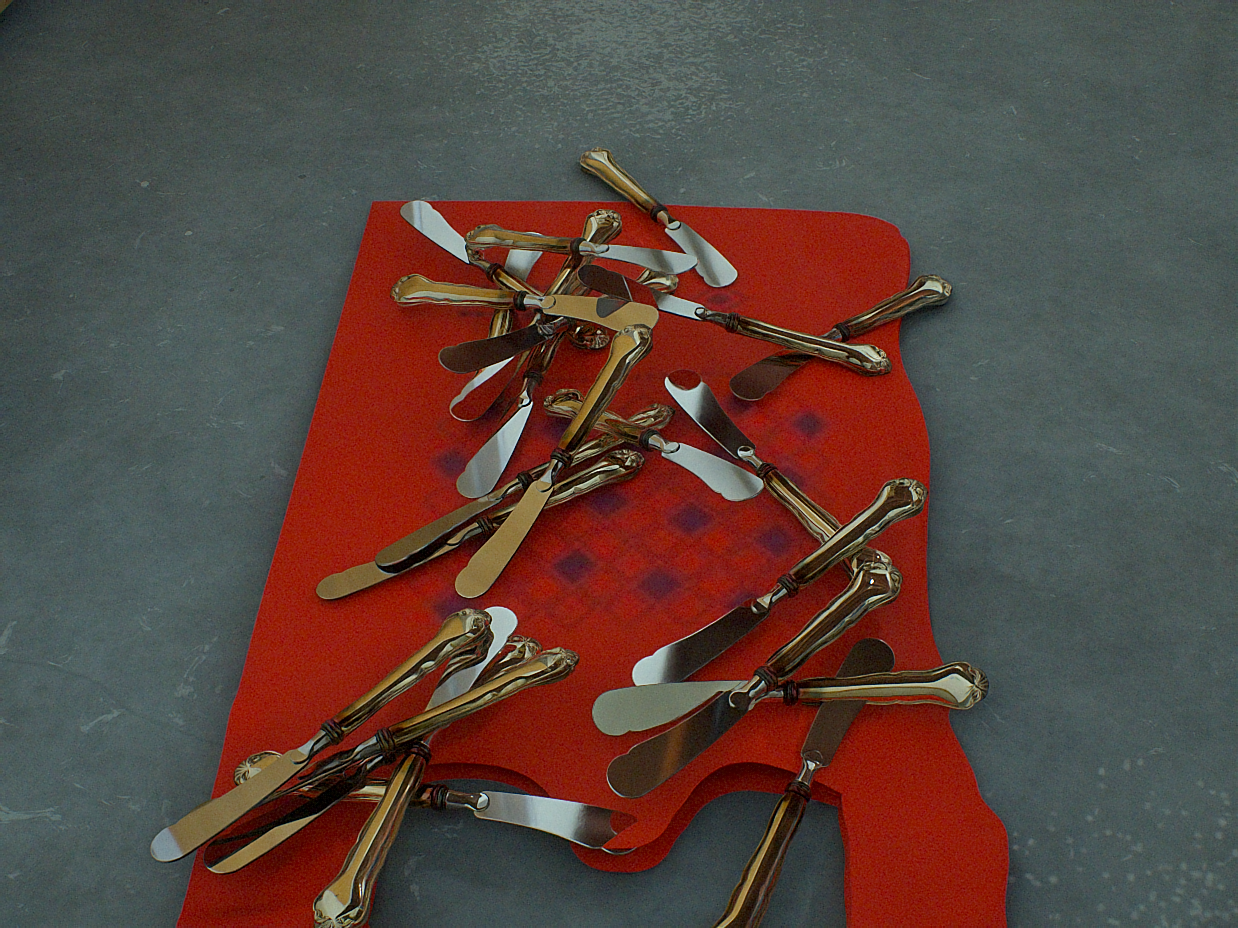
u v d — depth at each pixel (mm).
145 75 976
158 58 990
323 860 569
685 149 897
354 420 728
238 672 642
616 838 559
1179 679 623
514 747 598
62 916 566
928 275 793
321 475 701
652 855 572
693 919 557
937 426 730
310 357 780
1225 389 740
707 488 682
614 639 628
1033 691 621
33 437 746
